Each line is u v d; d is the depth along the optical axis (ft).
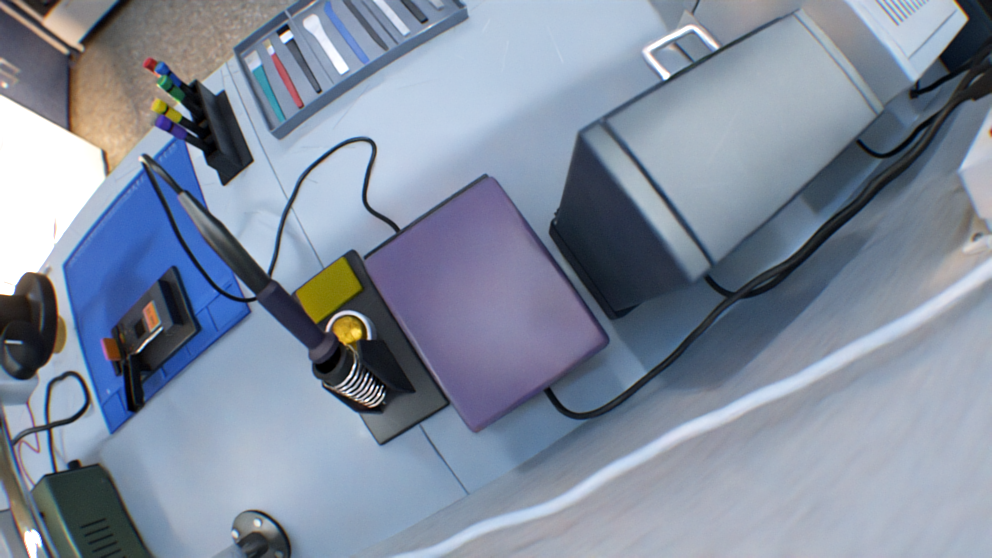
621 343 1.245
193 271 1.371
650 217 0.584
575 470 0.878
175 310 1.293
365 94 1.431
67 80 5.248
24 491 0.484
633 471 0.684
